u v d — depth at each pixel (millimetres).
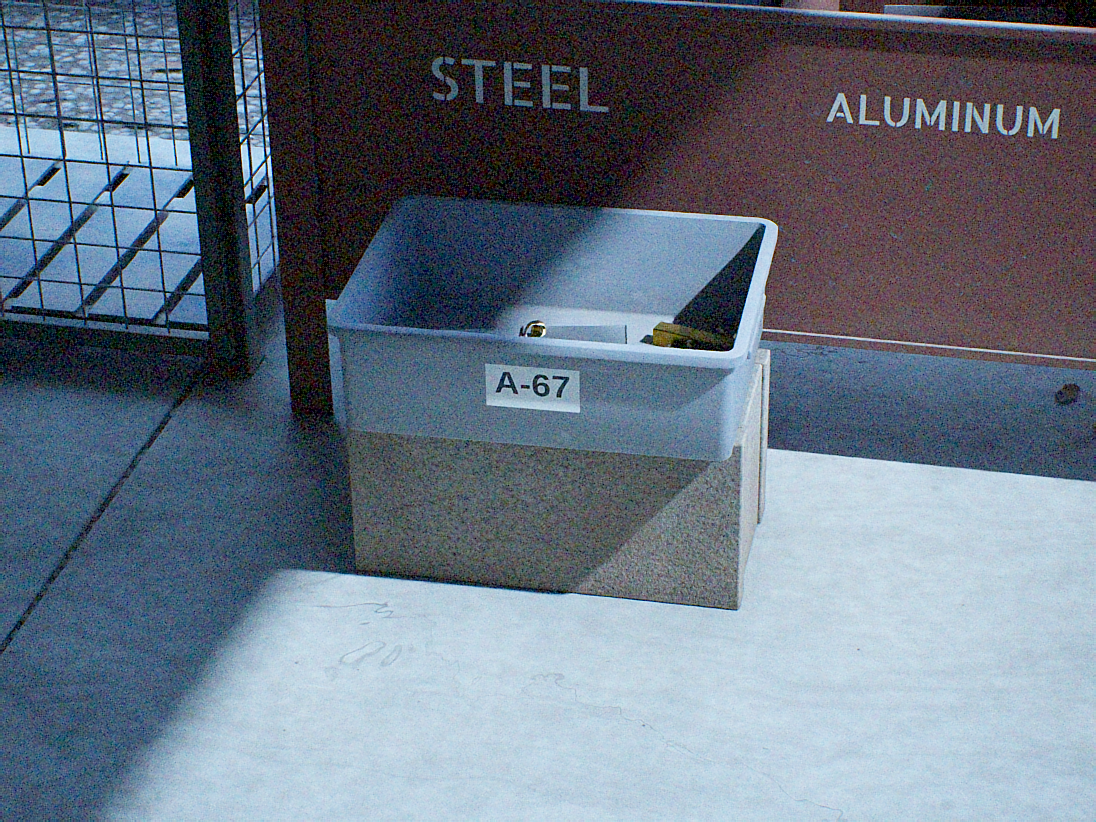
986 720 2260
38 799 2184
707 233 2482
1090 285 2482
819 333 2581
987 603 2424
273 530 2562
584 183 2555
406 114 2562
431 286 2574
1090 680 2311
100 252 3005
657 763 2213
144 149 3420
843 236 2518
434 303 2574
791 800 2165
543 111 2524
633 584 2429
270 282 3058
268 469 2669
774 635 2383
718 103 2475
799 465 2657
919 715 2268
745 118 2477
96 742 2255
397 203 2519
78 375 2859
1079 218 2449
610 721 2269
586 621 2409
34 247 2813
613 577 2430
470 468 2401
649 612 2420
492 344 2261
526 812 2157
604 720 2270
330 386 2747
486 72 2517
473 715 2280
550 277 2541
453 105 2545
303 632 2401
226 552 2527
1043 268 2485
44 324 2856
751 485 2461
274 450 2703
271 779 2203
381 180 2609
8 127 3496
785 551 2511
